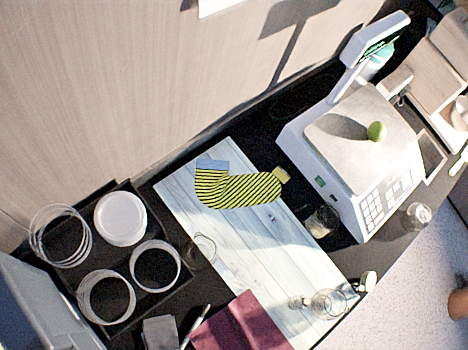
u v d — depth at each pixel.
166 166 1.004
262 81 0.992
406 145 1.020
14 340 0.439
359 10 1.006
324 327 0.929
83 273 0.797
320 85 1.229
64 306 0.695
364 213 0.967
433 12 1.237
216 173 1.034
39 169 0.589
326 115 1.001
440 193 1.165
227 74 0.805
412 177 1.079
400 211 1.105
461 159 1.236
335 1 0.837
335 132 0.985
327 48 1.124
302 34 0.890
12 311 0.455
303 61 1.078
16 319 0.452
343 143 0.977
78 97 0.513
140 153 0.843
